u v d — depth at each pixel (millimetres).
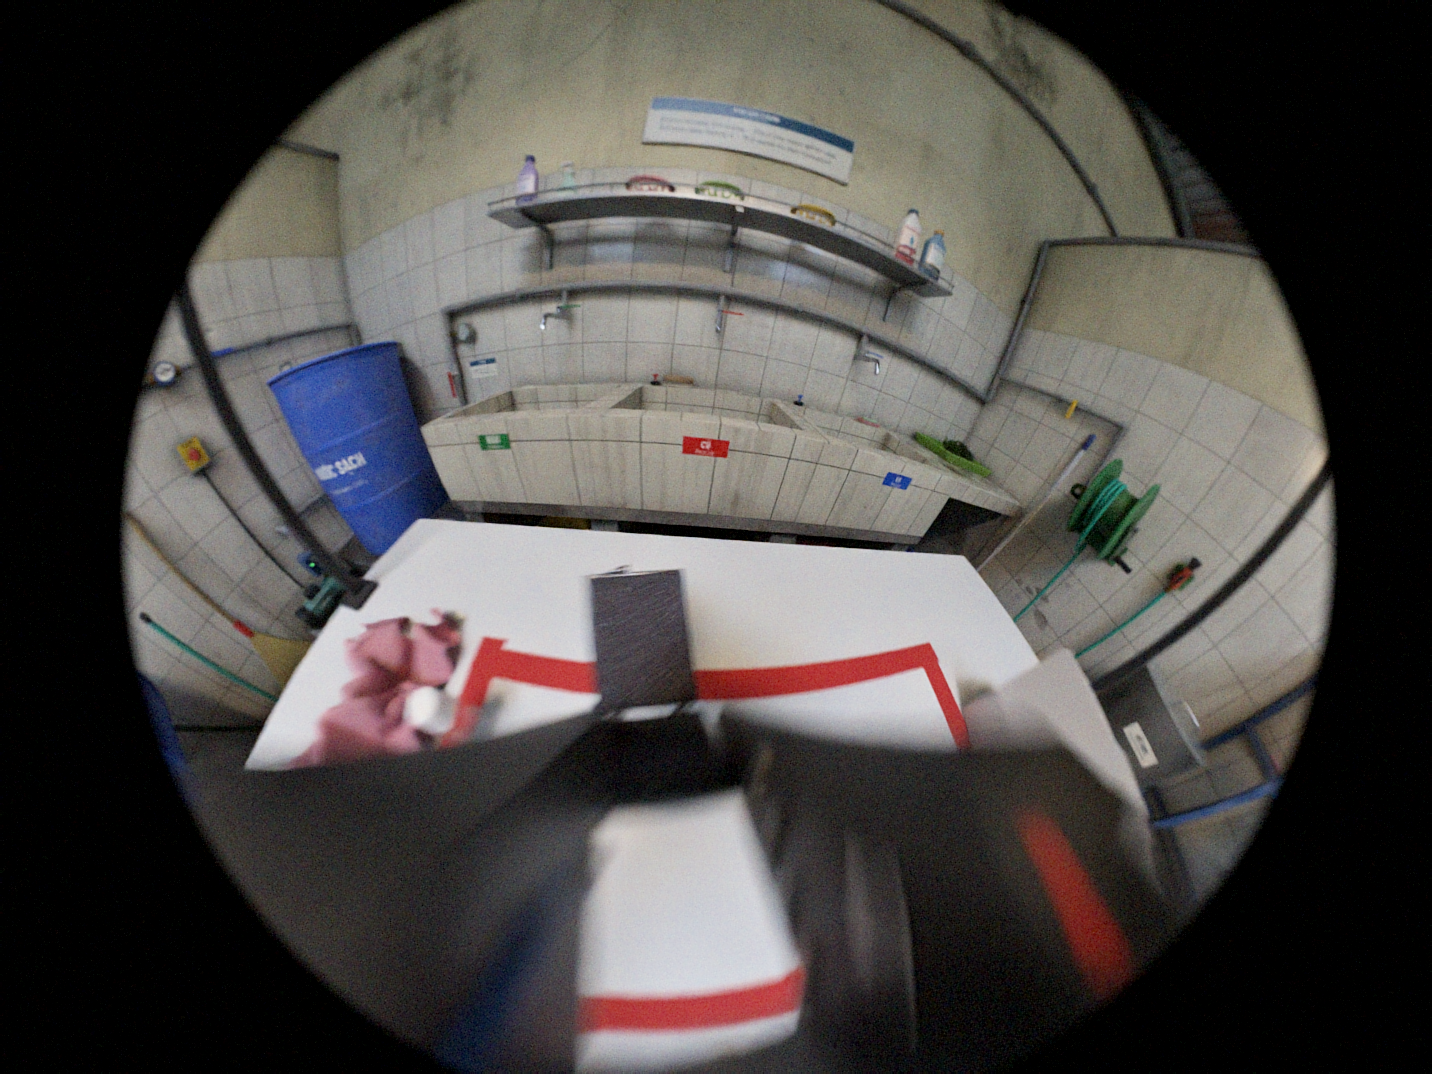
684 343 885
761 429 624
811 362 961
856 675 288
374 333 426
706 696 250
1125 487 306
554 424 551
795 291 750
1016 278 513
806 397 1073
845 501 794
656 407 988
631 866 110
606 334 814
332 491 388
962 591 445
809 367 977
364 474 480
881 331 843
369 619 173
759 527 843
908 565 482
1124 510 305
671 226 549
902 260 513
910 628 355
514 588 296
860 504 805
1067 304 382
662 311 784
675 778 56
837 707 254
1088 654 457
